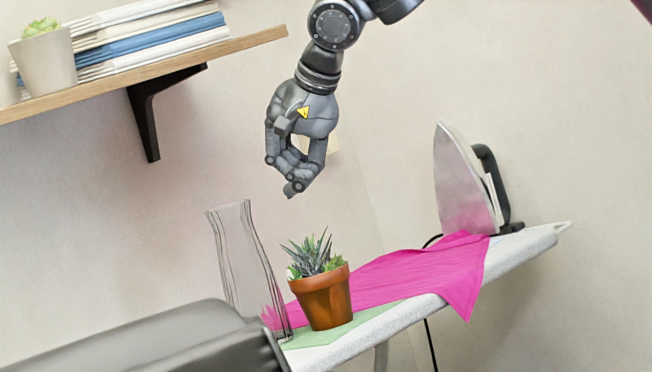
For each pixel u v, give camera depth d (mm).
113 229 2930
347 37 2453
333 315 2666
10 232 2769
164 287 2997
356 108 3399
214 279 3088
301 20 3360
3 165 2778
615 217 3144
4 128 2790
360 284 2989
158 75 2702
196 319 1517
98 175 2923
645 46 3030
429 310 2715
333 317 2666
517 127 3211
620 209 3135
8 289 2750
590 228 3178
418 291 2763
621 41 3053
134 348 1483
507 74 3195
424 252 3131
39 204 2821
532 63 3161
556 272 3240
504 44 3183
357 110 3399
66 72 2595
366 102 3383
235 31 3219
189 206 3068
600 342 3225
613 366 3222
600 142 3124
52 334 2802
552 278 3248
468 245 3061
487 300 3340
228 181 3150
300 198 3286
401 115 3345
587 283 3209
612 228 3153
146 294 2964
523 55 3167
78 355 1475
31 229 2801
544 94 3163
